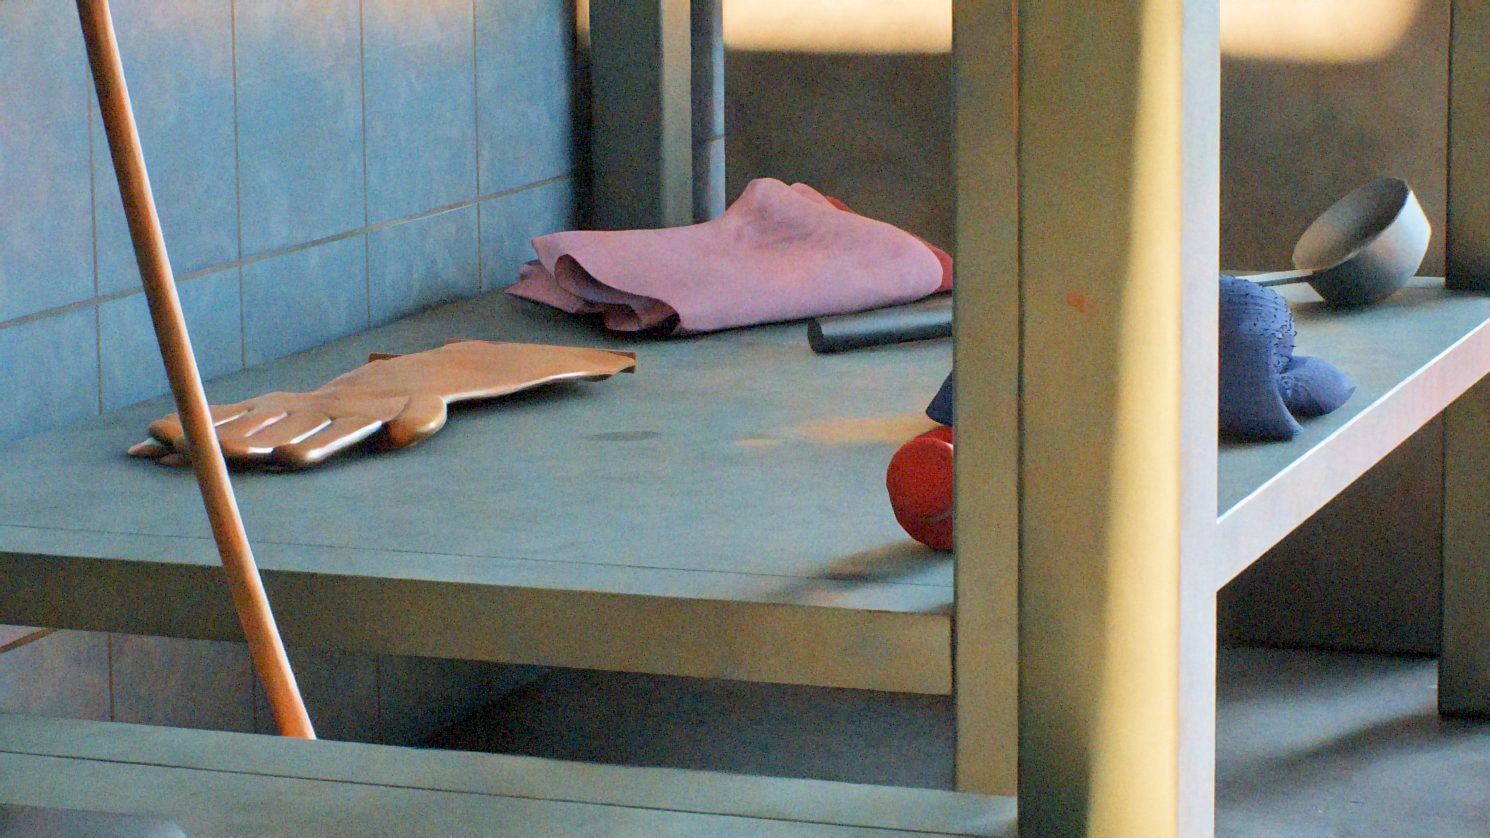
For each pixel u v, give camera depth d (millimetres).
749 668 1523
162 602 1606
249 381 2055
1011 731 1488
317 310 2208
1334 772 2266
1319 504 1844
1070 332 1195
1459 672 2381
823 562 1589
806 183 2635
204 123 2078
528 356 2017
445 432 1897
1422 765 2278
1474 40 2321
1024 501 1208
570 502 1720
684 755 2321
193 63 2064
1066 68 1183
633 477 1777
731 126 2647
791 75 2627
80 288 1968
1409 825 2153
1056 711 1215
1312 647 2568
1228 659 2546
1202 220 1203
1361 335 2170
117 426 1924
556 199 2508
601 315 2277
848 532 1649
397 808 1268
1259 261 2539
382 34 2268
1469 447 2359
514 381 1958
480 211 2403
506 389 1949
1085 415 1197
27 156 1915
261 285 2145
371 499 1731
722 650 1526
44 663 1952
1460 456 2361
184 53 2055
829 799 1274
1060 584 1208
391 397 1909
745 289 2197
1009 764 1491
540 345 2052
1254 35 2518
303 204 2187
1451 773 2260
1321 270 2263
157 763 1327
